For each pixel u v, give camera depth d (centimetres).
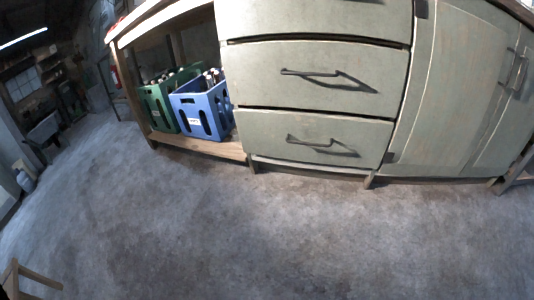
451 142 39.9
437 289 22.9
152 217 57.6
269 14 36.9
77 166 81.3
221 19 40.1
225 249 50.0
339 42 37.1
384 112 43.8
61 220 34.9
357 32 34.1
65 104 168.0
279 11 35.9
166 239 49.9
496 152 32.1
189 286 35.5
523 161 23.2
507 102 22.1
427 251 36.6
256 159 73.5
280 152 63.9
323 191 69.9
